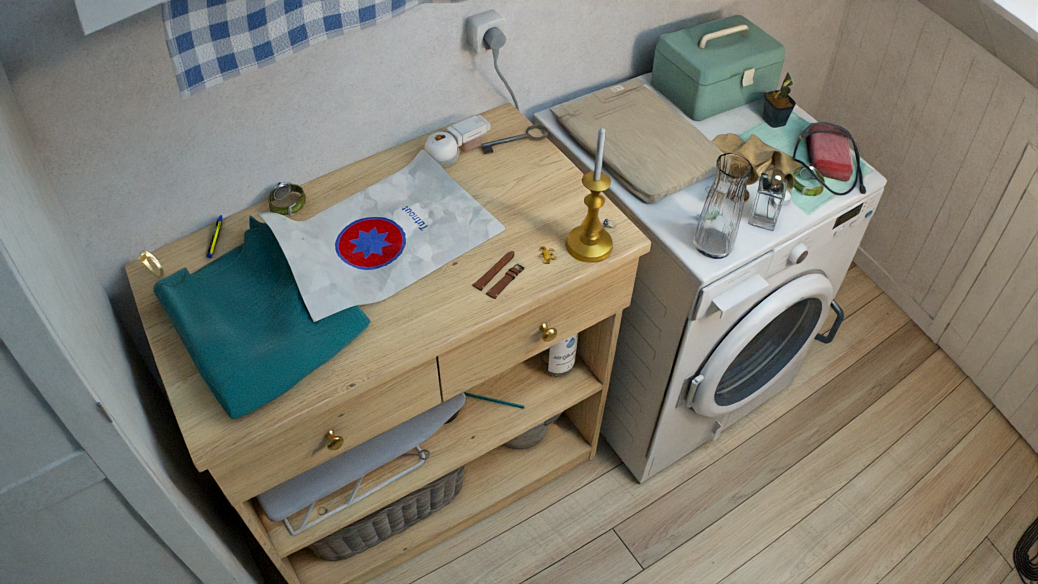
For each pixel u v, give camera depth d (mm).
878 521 2032
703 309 1524
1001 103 1829
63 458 944
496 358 1471
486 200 1532
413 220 1494
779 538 2013
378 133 1589
